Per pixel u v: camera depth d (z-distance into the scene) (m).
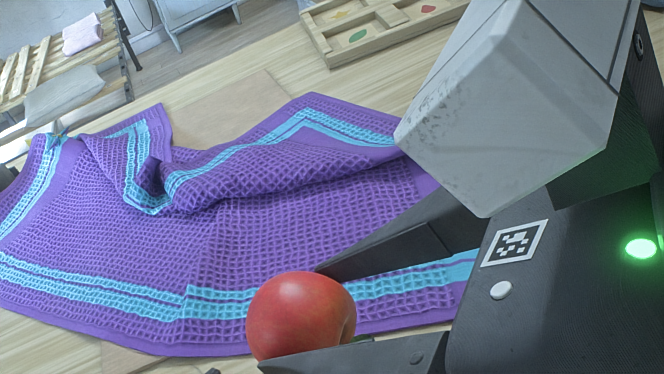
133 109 0.712
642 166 0.097
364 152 0.415
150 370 0.367
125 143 0.598
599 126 0.067
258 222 0.425
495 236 0.137
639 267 0.098
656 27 0.424
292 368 0.198
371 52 0.570
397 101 0.488
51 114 1.908
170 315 0.387
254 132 0.530
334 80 0.561
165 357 0.365
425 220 0.194
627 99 0.087
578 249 0.110
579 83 0.068
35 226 0.566
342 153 0.423
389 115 0.472
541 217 0.128
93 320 0.417
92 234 0.509
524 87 0.066
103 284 0.444
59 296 0.464
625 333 0.102
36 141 0.635
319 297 0.224
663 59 0.395
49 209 0.584
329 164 0.414
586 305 0.101
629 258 0.099
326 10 0.692
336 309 0.224
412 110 0.082
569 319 0.103
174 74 2.835
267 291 0.234
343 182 0.421
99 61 2.294
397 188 0.398
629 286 0.098
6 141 2.014
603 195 0.106
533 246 0.122
